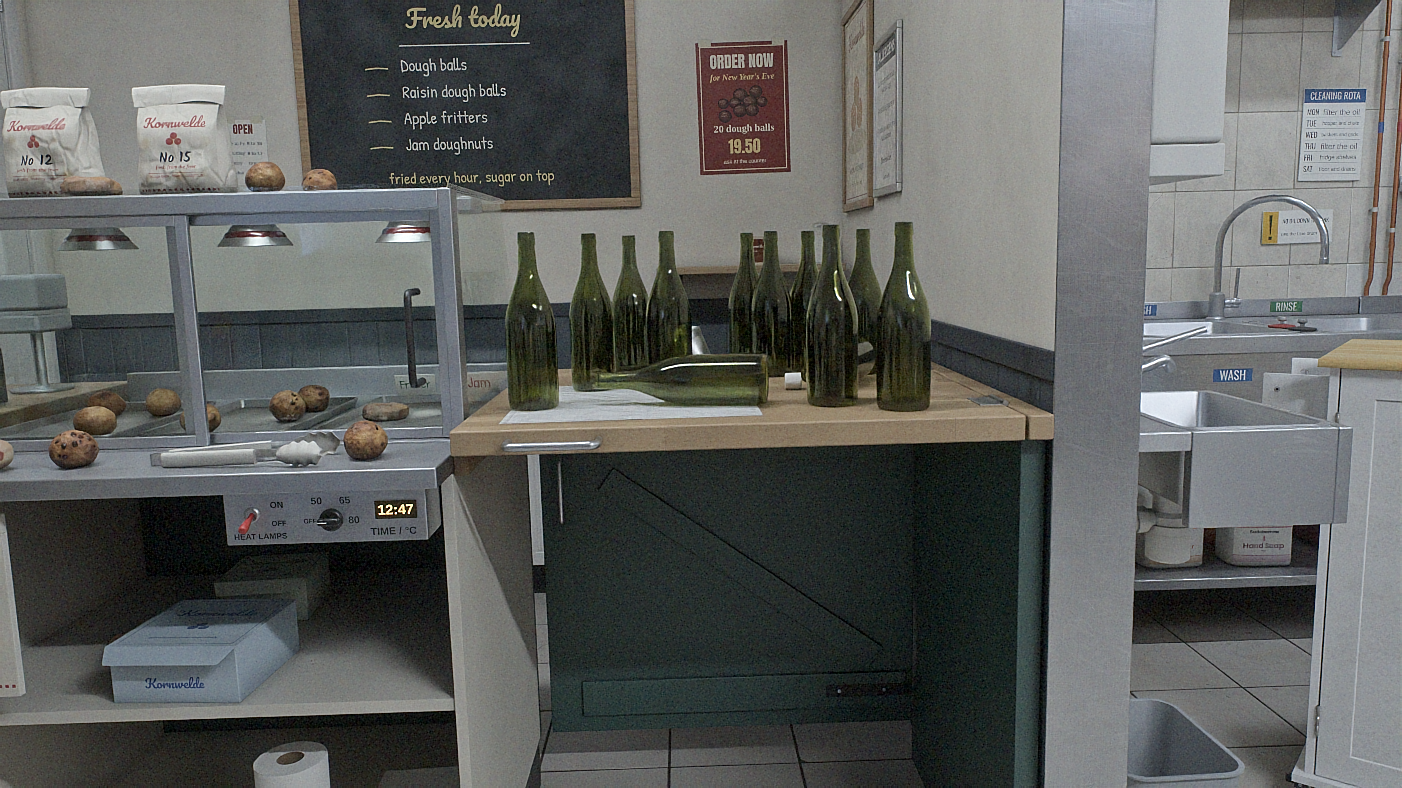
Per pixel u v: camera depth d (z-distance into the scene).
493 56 3.146
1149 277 3.304
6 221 1.462
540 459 2.090
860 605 2.151
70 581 1.849
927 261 2.137
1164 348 2.679
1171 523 1.652
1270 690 2.531
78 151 1.598
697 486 2.105
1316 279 3.317
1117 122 1.361
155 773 1.986
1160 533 1.660
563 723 2.173
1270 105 3.234
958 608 1.809
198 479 1.335
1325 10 3.195
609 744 2.338
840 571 2.139
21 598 1.712
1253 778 2.121
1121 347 1.405
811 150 3.221
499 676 1.739
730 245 3.258
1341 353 1.965
